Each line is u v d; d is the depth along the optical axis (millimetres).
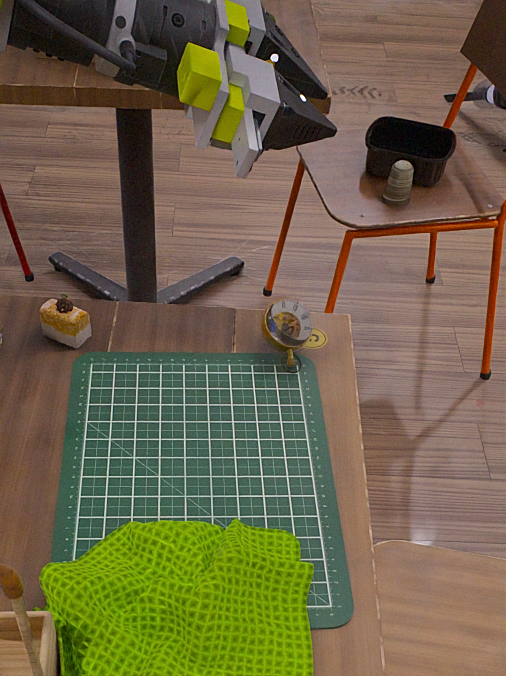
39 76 1335
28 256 2290
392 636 1057
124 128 1691
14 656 671
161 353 921
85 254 2308
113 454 822
